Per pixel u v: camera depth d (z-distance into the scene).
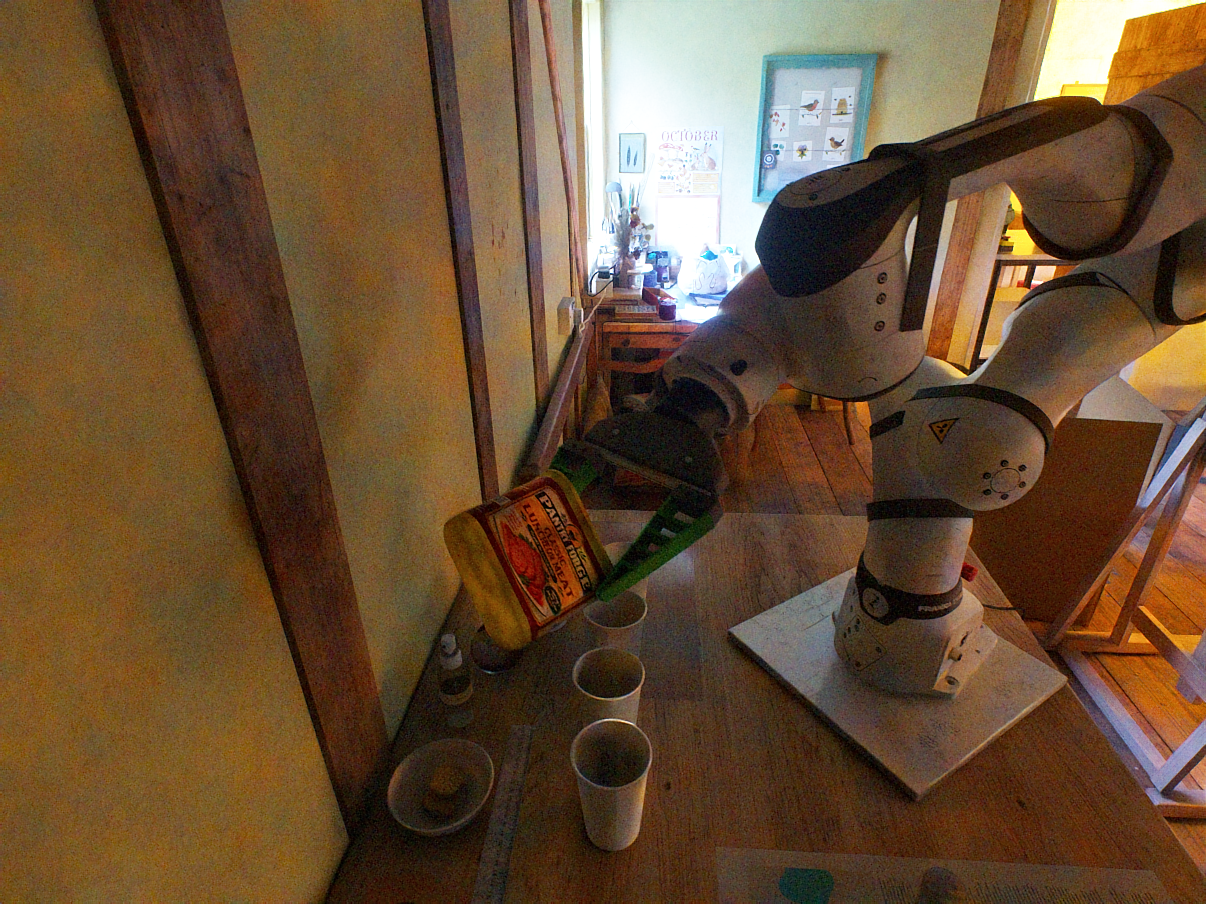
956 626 0.811
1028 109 0.480
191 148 0.421
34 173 0.324
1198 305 0.633
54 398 0.337
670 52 3.139
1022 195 0.518
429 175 0.881
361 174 0.680
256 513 0.501
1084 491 2.001
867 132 3.237
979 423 0.633
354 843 0.677
